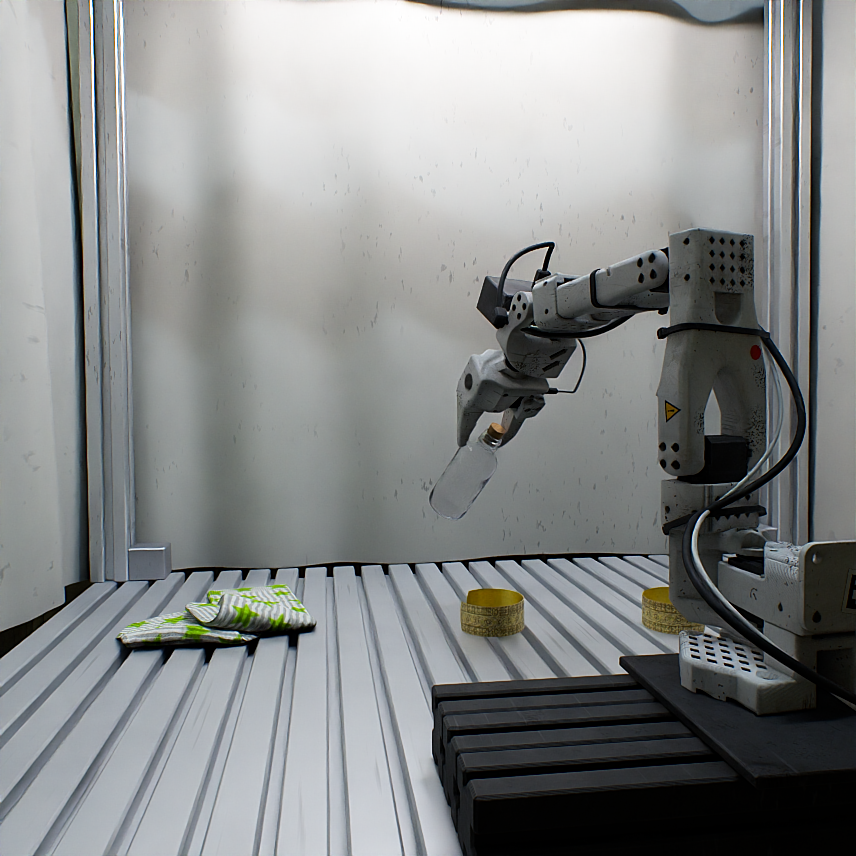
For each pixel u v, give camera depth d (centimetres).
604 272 50.6
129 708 51.2
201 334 91.4
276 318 91.3
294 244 92.0
